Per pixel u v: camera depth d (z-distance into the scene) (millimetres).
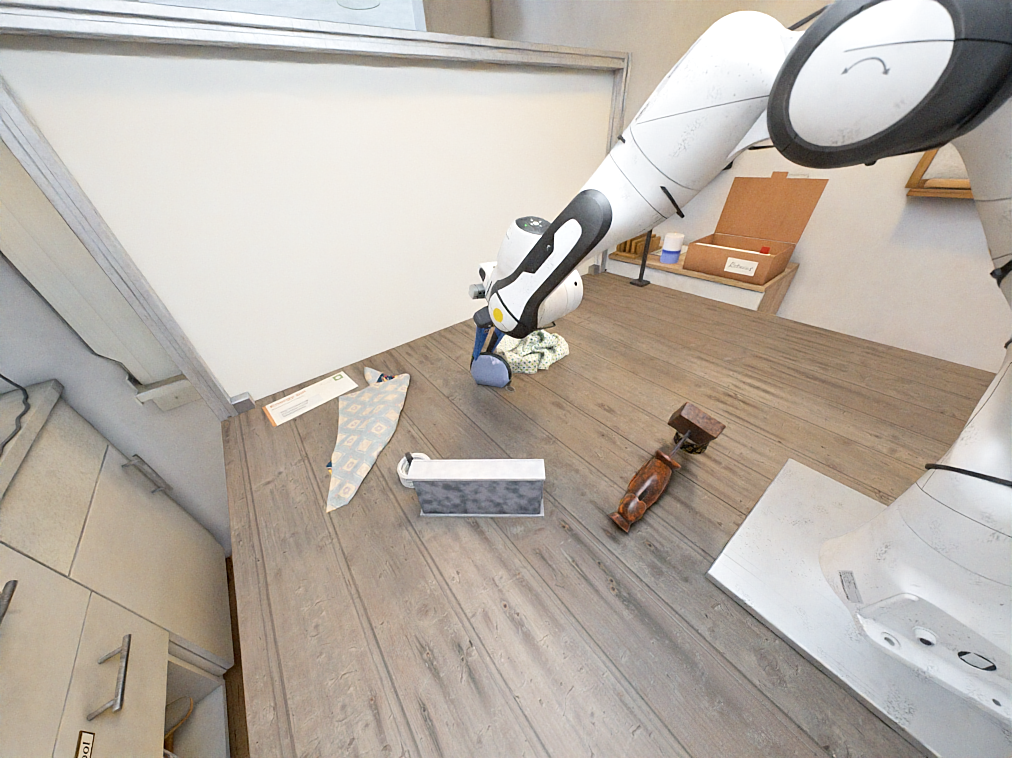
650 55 1481
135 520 904
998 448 311
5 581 541
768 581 452
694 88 291
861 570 410
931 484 347
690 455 653
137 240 642
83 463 827
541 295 461
